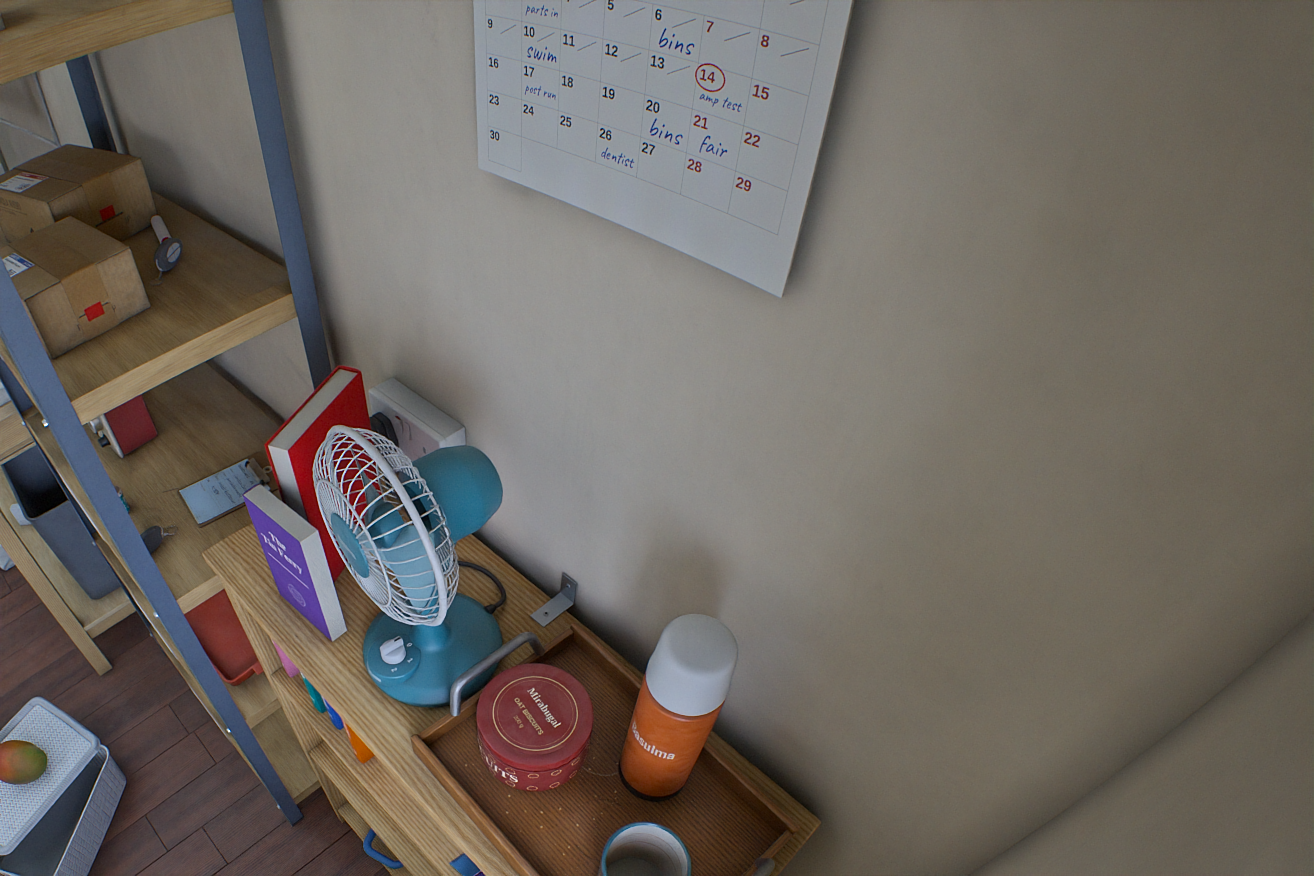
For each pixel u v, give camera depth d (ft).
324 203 2.755
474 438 2.934
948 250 1.209
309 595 2.804
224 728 6.034
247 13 2.150
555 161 1.742
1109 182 0.922
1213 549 1.081
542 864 2.382
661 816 2.468
